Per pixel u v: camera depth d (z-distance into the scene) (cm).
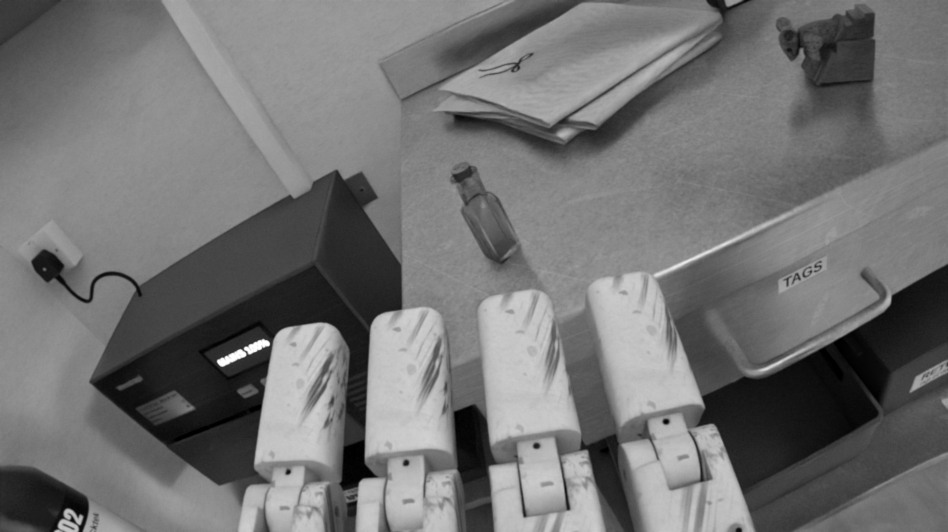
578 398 35.3
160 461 87.4
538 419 7.5
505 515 6.5
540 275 29.7
